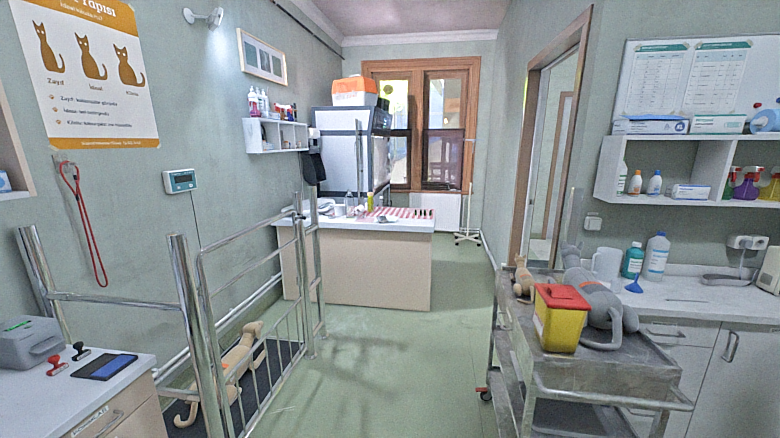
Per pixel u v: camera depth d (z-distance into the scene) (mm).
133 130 1566
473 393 1885
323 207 3004
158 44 1683
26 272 1182
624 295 1356
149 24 1628
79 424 894
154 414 1133
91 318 1411
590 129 1469
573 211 1577
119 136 1499
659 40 1328
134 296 1607
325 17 3729
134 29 1550
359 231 2669
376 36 4379
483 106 4475
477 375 2030
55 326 1082
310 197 2116
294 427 1661
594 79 1413
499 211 3520
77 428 888
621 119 1428
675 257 1561
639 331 1070
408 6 3440
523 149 2630
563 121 4418
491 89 4400
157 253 1728
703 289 1412
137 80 1576
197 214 2001
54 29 1235
